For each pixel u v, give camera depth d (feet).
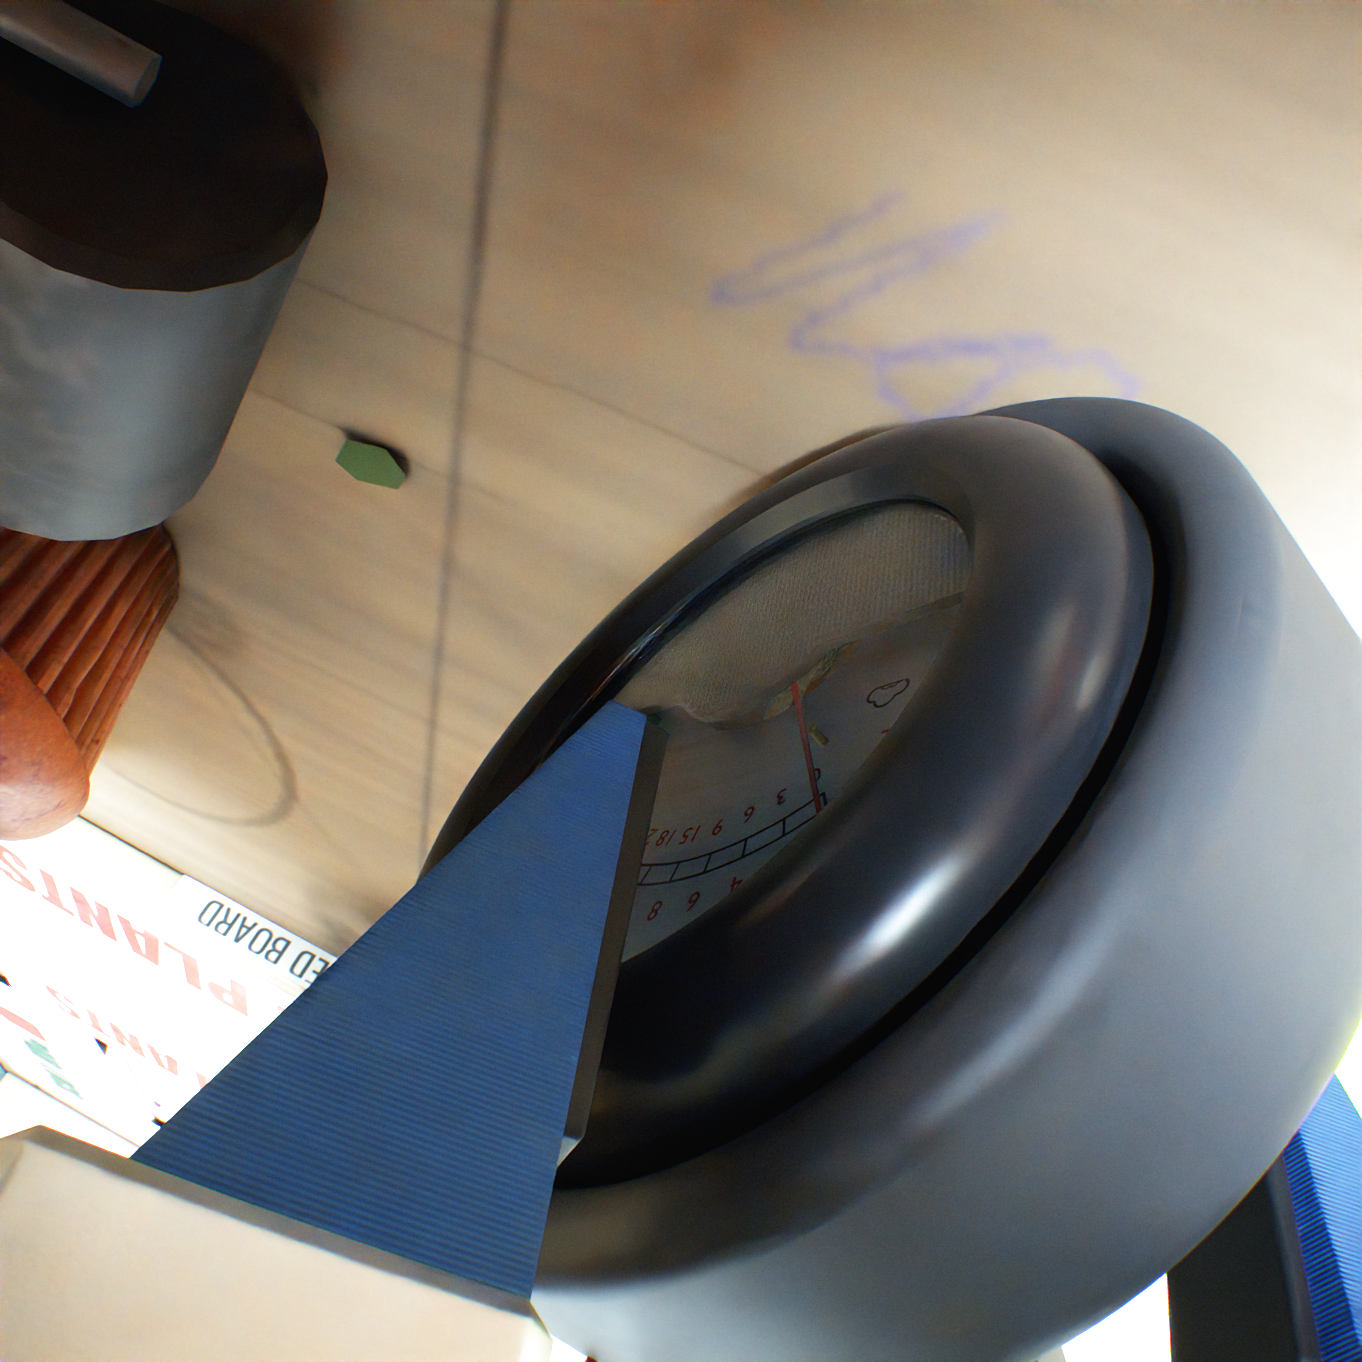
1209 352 0.382
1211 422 0.399
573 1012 0.223
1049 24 0.332
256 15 0.430
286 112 0.429
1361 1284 0.250
